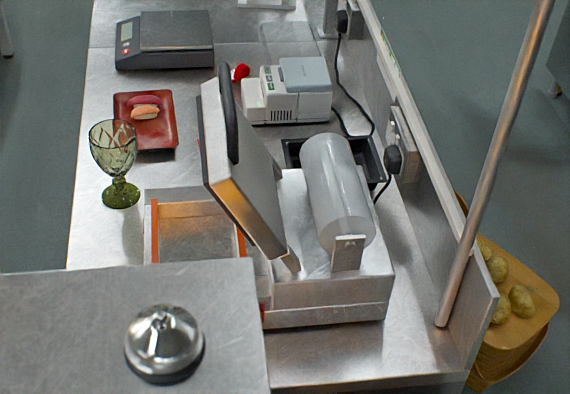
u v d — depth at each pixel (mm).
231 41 1970
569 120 3202
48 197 2705
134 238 1434
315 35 2012
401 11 3827
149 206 1354
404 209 1529
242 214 1095
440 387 1277
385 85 1623
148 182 1553
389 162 1411
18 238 2551
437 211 1334
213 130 1124
